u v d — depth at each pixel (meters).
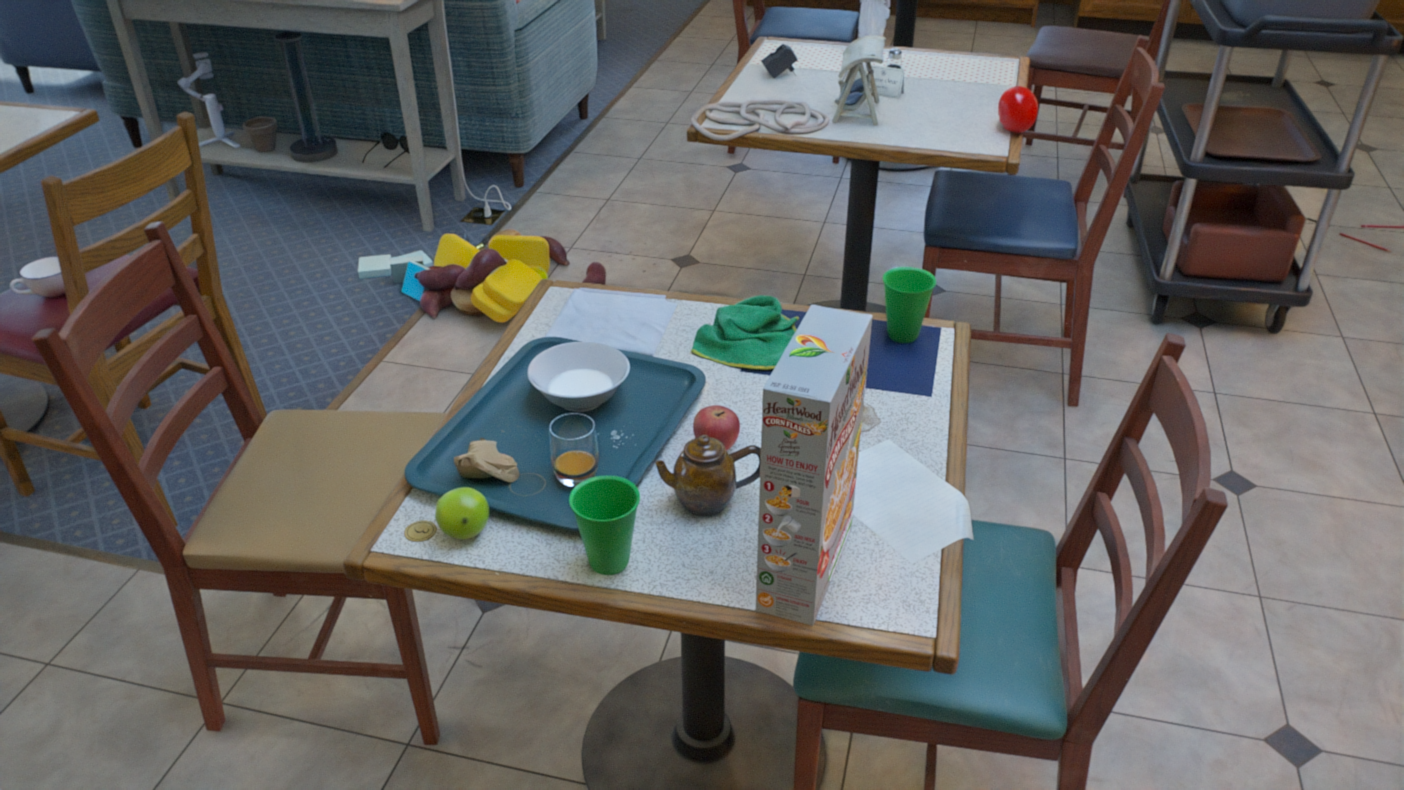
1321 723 2.083
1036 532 1.816
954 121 2.604
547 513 1.443
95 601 2.367
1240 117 3.268
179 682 2.182
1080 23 5.690
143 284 1.850
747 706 2.088
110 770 2.012
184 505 2.629
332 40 3.905
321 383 3.056
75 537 2.537
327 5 3.424
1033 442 2.815
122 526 2.568
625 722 2.064
